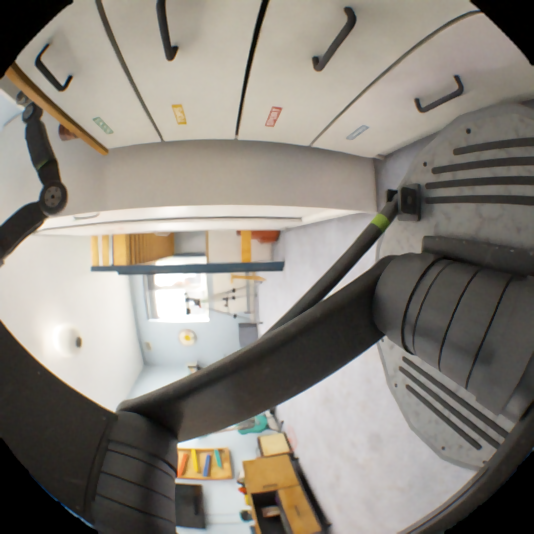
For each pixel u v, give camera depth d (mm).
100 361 2050
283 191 626
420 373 252
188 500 964
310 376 238
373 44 167
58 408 114
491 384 73
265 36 178
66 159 450
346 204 675
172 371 3531
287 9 127
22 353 122
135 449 139
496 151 125
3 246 215
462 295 128
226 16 135
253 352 222
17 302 814
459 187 195
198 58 209
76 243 1827
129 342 3096
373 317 238
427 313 154
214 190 582
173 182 554
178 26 136
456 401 170
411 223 292
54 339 1140
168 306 3837
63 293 1534
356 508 502
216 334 3897
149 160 530
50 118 391
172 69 221
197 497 1032
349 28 128
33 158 259
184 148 551
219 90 300
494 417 97
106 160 494
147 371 3377
